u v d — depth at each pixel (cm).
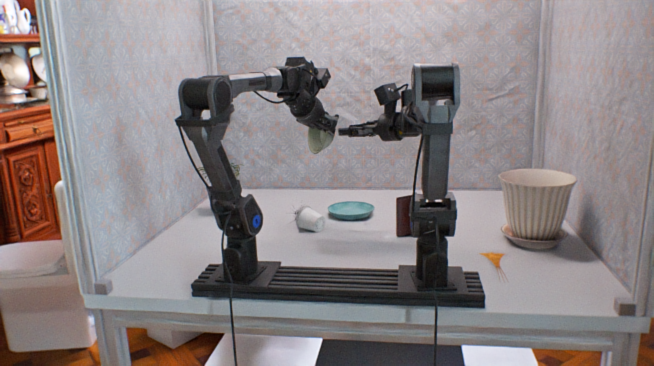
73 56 115.2
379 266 128.6
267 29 188.5
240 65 193.3
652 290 98.5
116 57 132.5
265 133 198.2
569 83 152.4
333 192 195.6
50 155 336.2
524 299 109.2
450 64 100.2
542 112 178.6
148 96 149.3
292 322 113.4
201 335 256.8
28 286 231.8
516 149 185.2
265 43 189.9
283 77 121.6
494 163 187.7
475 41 178.5
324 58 187.9
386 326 110.2
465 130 186.4
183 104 101.6
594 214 131.5
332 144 195.2
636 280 100.4
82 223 114.4
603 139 125.6
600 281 115.8
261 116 196.8
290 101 129.8
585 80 138.5
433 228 106.5
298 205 181.0
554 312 103.4
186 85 100.8
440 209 107.8
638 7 106.0
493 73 180.2
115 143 132.5
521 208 133.2
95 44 123.4
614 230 118.6
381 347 150.2
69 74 109.1
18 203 308.5
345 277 115.8
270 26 188.1
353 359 144.9
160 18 156.1
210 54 191.1
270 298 113.0
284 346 200.4
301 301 112.2
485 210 168.1
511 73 179.2
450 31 179.0
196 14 182.9
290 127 196.1
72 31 114.7
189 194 178.3
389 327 110.1
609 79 121.8
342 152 195.4
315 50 187.7
